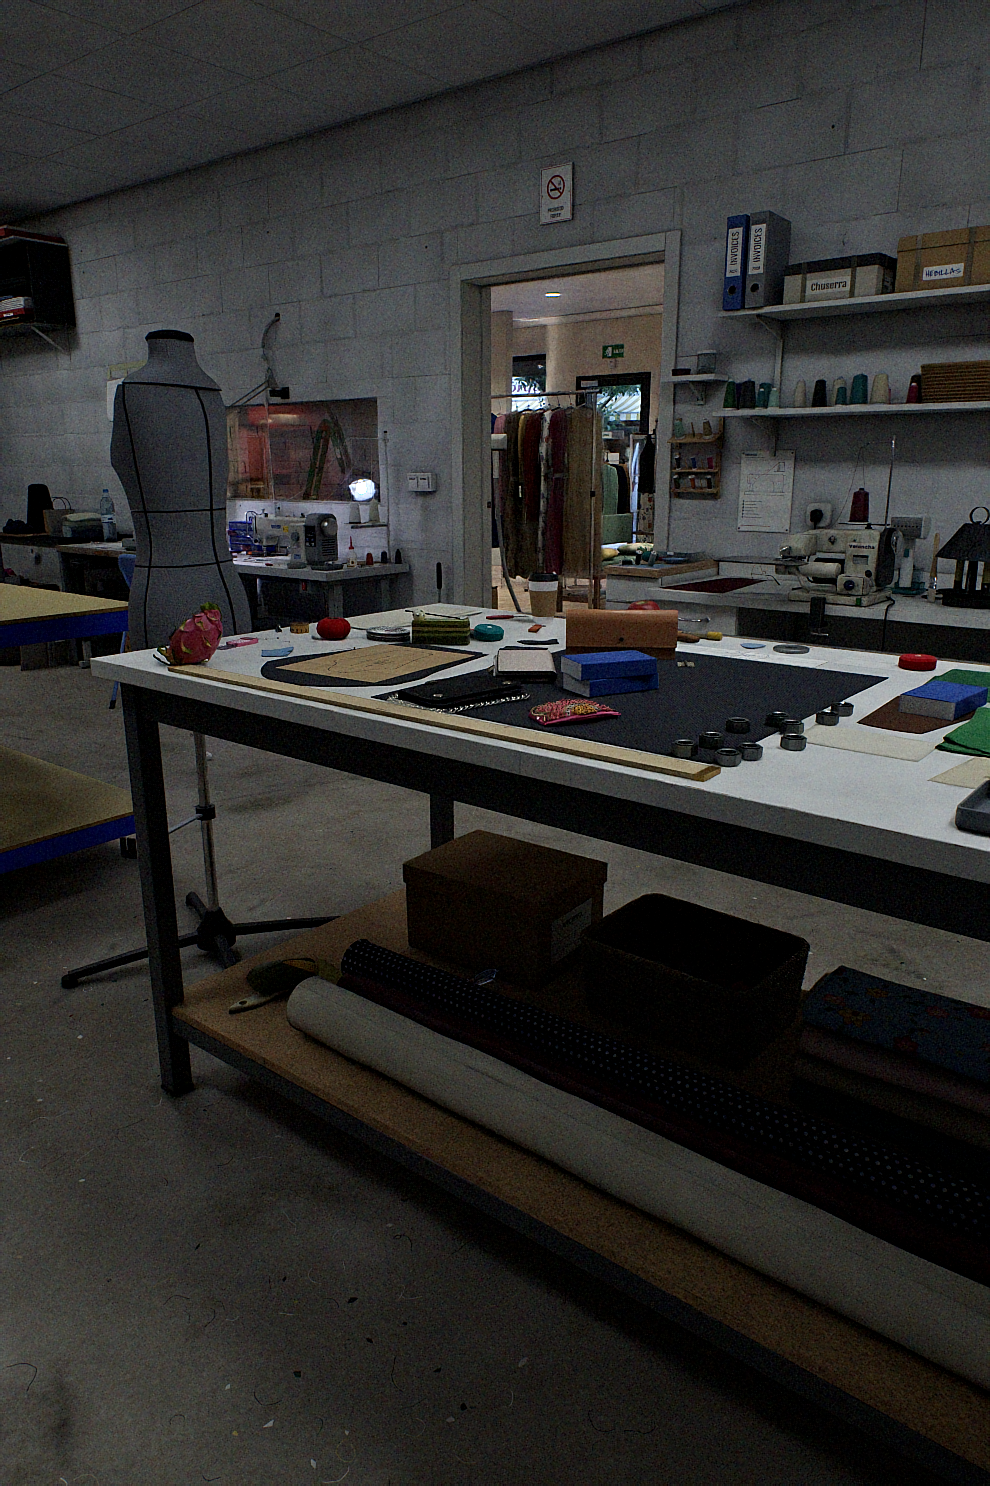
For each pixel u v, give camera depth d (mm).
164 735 4785
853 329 3576
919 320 3437
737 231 3502
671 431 4083
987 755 1197
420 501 5021
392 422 5026
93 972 2501
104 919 2853
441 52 3991
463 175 4462
